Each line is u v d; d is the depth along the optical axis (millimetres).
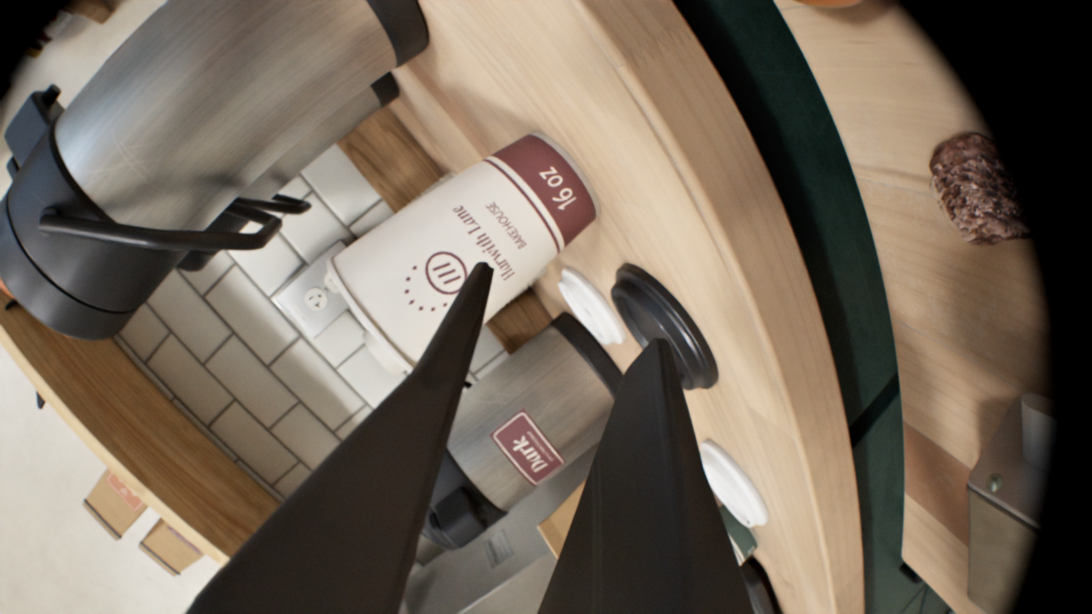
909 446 131
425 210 259
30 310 228
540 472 636
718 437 387
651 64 147
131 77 195
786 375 214
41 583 819
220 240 258
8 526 746
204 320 723
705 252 199
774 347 206
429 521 618
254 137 257
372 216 727
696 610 63
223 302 722
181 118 218
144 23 198
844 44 62
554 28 158
